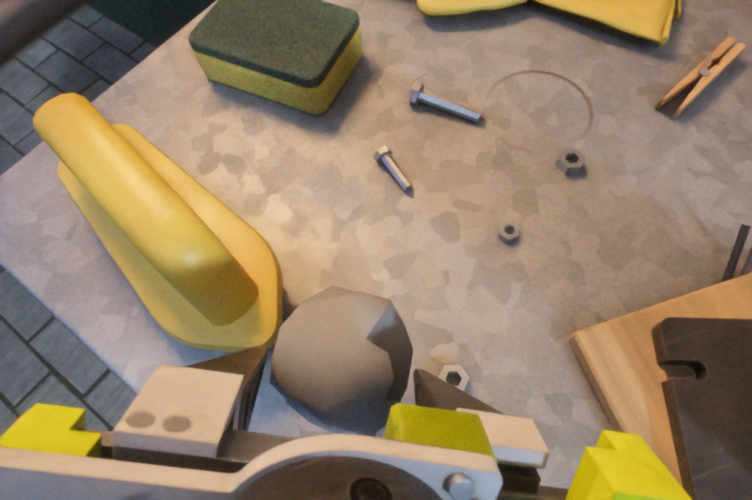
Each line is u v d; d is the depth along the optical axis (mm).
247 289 219
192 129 319
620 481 117
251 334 219
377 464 101
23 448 112
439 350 248
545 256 267
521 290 259
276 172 300
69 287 275
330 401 173
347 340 175
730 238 265
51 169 311
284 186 296
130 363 254
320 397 173
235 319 222
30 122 1401
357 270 269
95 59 1496
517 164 293
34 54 1521
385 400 179
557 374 240
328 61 295
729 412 209
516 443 131
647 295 254
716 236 266
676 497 116
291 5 317
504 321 252
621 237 269
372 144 305
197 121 321
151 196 197
